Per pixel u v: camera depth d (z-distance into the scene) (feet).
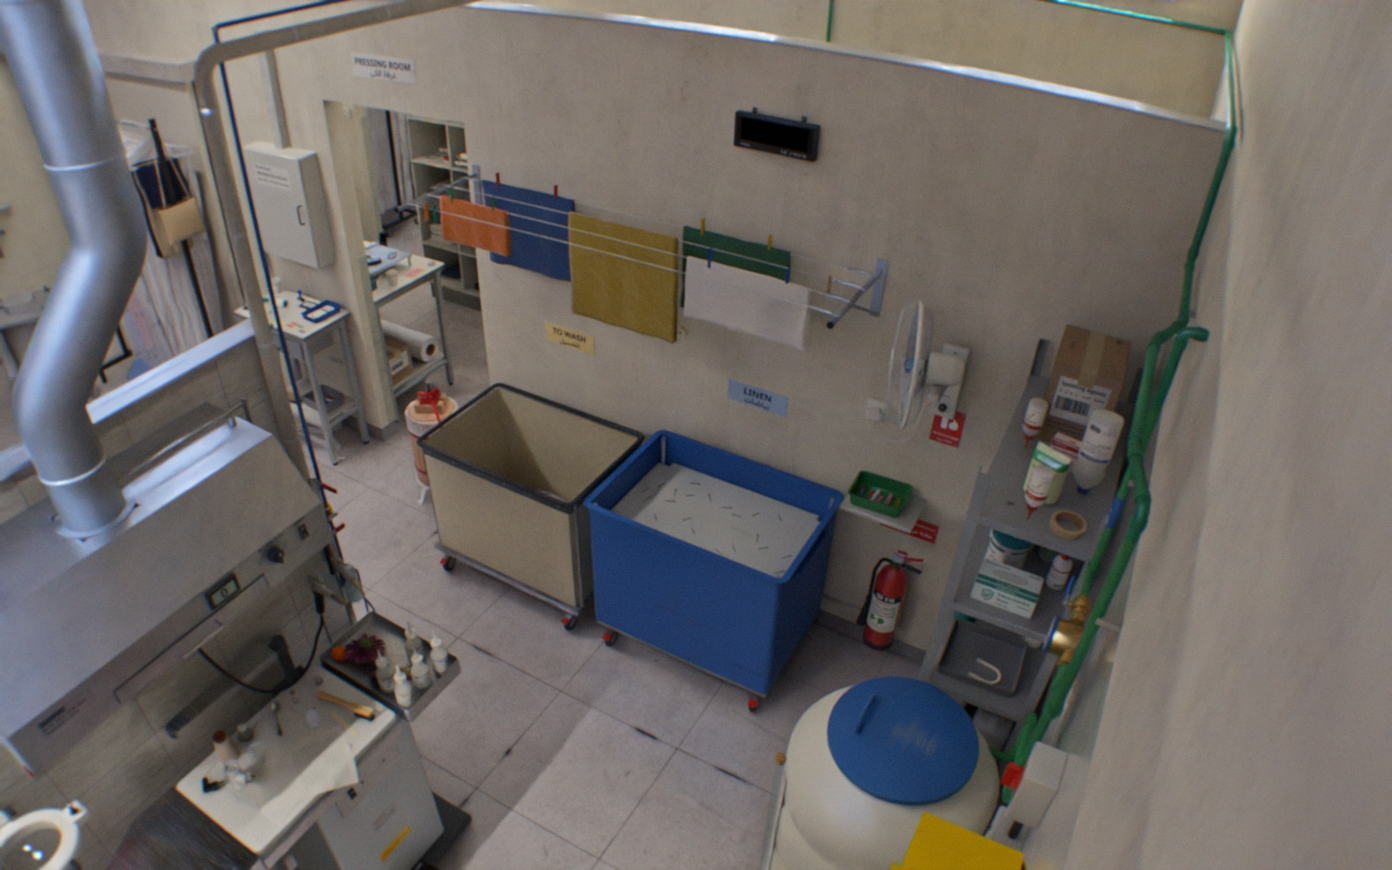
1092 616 5.352
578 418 14.017
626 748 12.034
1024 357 10.067
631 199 11.617
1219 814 2.070
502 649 13.369
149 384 7.011
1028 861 5.318
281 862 8.678
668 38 10.133
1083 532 7.629
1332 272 2.741
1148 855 2.585
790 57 9.557
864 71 9.242
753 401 12.378
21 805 6.847
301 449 8.504
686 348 12.485
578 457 14.514
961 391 10.710
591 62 10.801
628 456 13.388
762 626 11.496
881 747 7.658
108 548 5.974
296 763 8.052
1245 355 4.000
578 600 13.436
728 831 11.052
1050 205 9.017
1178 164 8.148
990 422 10.728
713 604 11.745
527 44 11.102
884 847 7.314
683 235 11.140
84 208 5.014
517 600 14.216
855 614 13.561
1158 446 6.722
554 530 12.700
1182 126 7.949
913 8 14.703
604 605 12.974
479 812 11.092
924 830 5.436
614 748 12.024
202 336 16.976
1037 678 8.486
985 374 10.431
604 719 12.415
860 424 11.706
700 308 10.619
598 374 13.592
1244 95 7.932
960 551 8.166
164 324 16.459
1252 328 4.020
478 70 11.694
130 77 15.291
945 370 9.531
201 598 6.395
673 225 11.151
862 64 9.211
